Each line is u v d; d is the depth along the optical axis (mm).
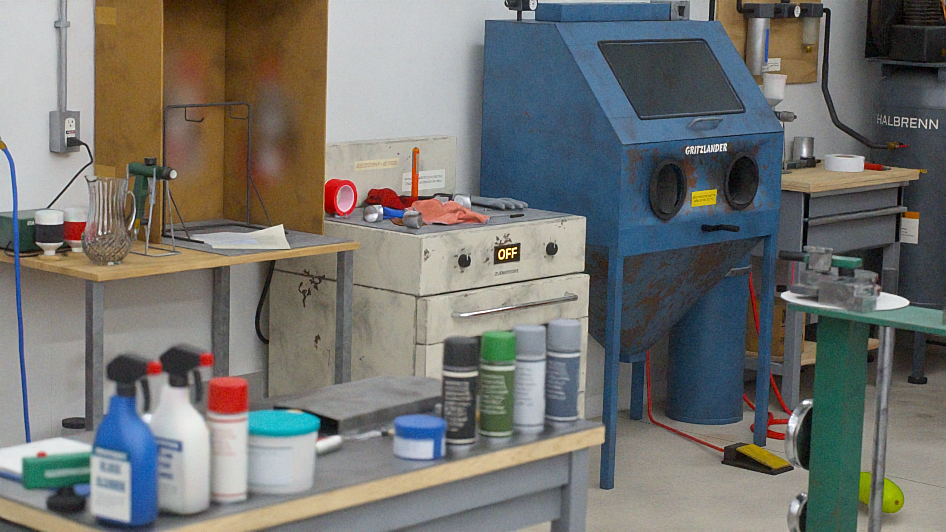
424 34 7028
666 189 7032
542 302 6417
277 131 6243
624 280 6964
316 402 4025
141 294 6265
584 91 6820
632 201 6816
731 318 7855
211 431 3399
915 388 8659
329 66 6722
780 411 8159
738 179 7372
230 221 6385
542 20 7118
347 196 6495
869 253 8901
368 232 6238
